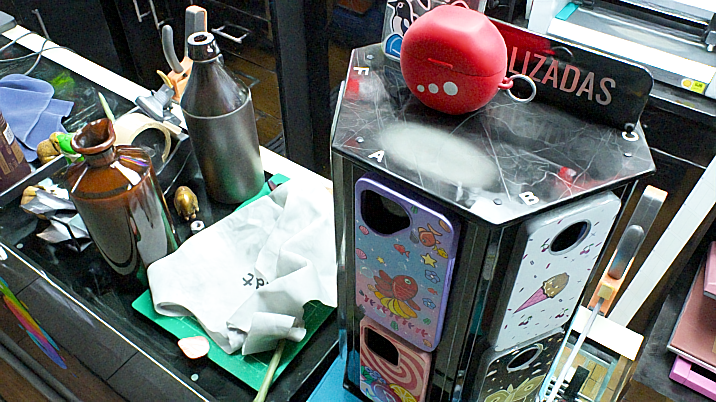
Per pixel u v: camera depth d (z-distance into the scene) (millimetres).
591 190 379
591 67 405
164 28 994
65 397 1699
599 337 738
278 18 1801
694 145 1315
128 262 754
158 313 762
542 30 1400
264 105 2068
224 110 784
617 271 721
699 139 1300
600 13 1409
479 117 431
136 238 732
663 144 1356
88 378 1208
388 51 477
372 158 400
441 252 397
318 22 1871
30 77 1133
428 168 393
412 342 493
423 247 406
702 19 1285
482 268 402
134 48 2353
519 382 543
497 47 391
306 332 742
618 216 430
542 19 1384
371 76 467
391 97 448
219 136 804
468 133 418
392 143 411
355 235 449
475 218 365
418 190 382
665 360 1493
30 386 1779
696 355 1408
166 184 896
